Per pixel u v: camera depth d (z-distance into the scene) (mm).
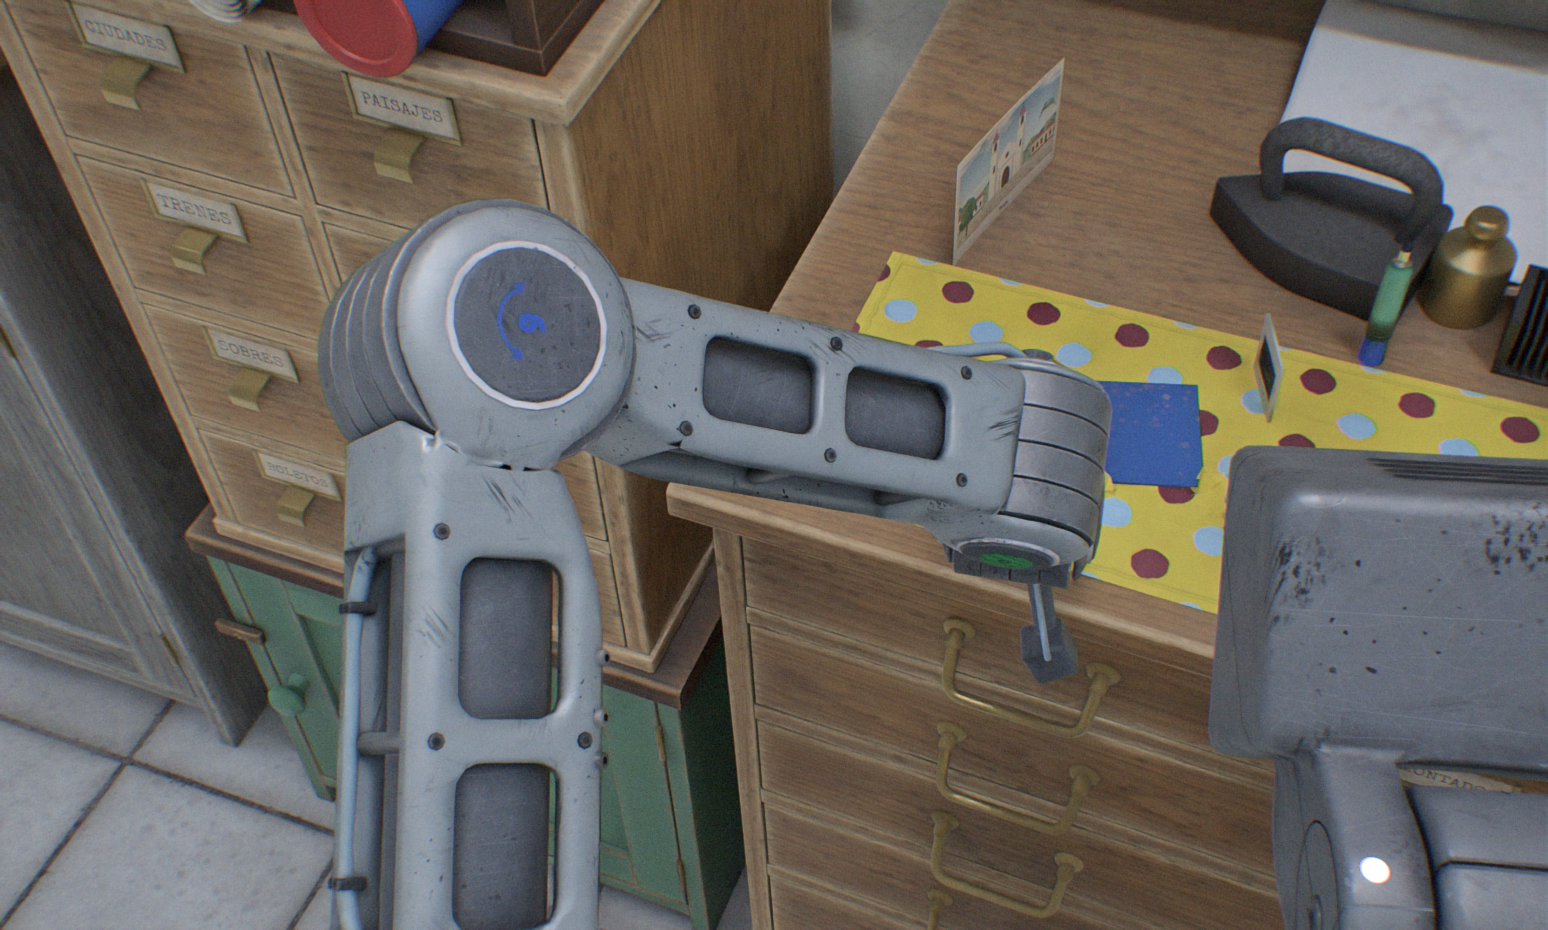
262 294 1321
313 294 1296
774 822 1525
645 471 724
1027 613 1130
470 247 618
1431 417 1203
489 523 616
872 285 1302
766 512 1168
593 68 1066
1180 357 1245
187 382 1455
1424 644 345
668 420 666
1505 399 1211
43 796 2010
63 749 2048
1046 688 1220
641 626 1468
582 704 626
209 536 1624
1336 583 345
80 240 1563
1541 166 1336
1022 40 1481
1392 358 1239
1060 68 1316
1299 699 349
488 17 1063
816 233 1339
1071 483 761
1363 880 321
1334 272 1247
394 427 617
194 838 1969
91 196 1312
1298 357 1241
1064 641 930
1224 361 1241
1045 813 1342
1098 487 777
